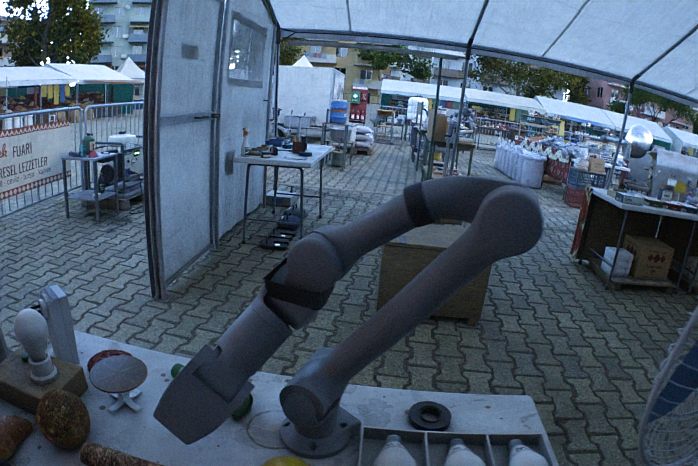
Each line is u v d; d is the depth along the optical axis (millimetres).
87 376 639
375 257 3447
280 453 559
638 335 2375
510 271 3378
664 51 3282
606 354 2163
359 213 4696
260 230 3850
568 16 3175
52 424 435
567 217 5509
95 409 567
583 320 2584
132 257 2954
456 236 2543
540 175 7442
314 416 518
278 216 4323
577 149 6409
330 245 483
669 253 3065
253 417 627
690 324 345
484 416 667
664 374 360
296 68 10052
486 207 402
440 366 2048
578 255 3705
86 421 481
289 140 4213
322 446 563
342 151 7298
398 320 480
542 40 3707
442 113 5551
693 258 3196
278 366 1937
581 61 3925
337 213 4628
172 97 2314
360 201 5238
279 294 511
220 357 490
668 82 3812
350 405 683
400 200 453
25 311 507
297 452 557
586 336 2376
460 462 494
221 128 3174
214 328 2189
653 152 6962
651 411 383
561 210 5921
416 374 1968
